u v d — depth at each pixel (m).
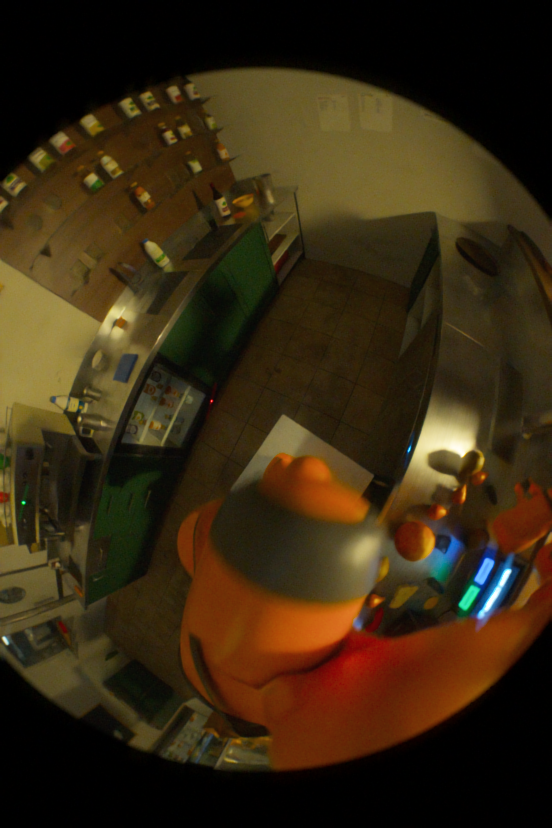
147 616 1.497
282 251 1.405
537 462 0.239
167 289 1.097
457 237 0.481
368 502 0.704
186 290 0.848
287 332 1.638
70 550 0.806
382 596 0.396
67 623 0.865
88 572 0.788
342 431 1.376
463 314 0.460
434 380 0.479
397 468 0.582
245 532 0.070
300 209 1.151
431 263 0.724
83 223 0.442
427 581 0.352
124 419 0.841
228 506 0.088
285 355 1.605
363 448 1.311
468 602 0.211
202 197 0.899
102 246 0.633
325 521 0.067
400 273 1.298
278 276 1.655
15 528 0.381
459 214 0.423
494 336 0.402
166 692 0.956
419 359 0.727
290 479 0.098
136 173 0.428
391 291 1.434
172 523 1.613
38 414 0.658
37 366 0.647
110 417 0.833
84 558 0.773
